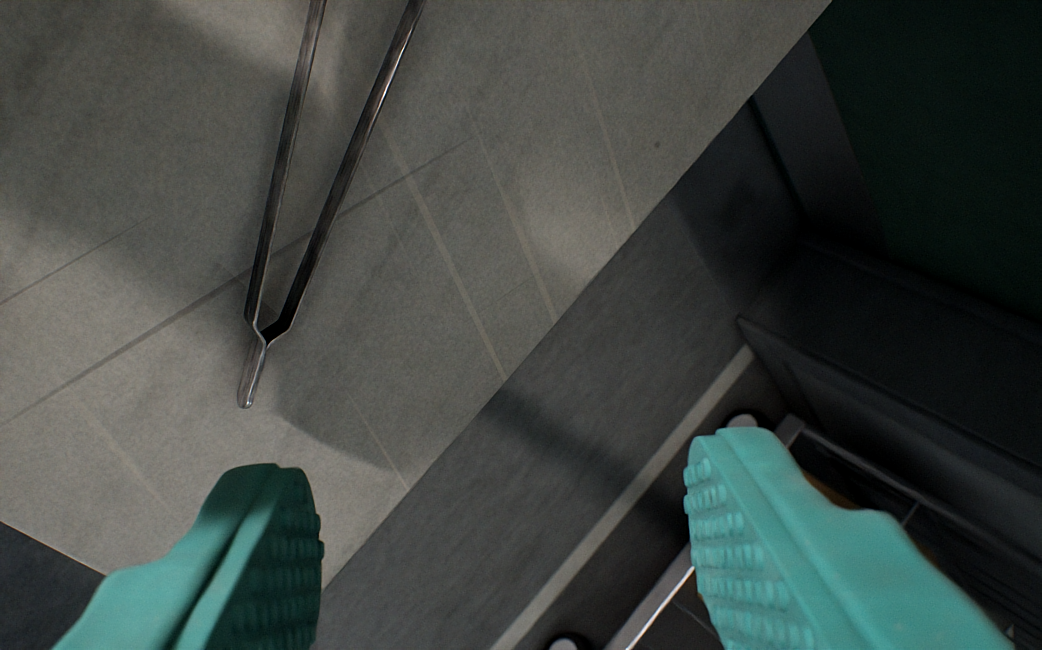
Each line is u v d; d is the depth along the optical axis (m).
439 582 1.575
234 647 0.095
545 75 0.244
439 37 0.223
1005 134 1.148
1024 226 1.271
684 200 1.554
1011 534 1.653
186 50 0.190
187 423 0.223
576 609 1.829
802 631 0.084
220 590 0.097
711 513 0.124
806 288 1.714
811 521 0.100
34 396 0.199
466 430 1.477
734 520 0.108
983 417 1.415
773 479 0.113
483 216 0.250
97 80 0.182
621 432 1.698
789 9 0.287
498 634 1.720
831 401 1.794
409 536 1.494
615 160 0.270
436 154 0.235
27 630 1.168
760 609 0.101
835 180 1.553
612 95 0.260
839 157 1.485
